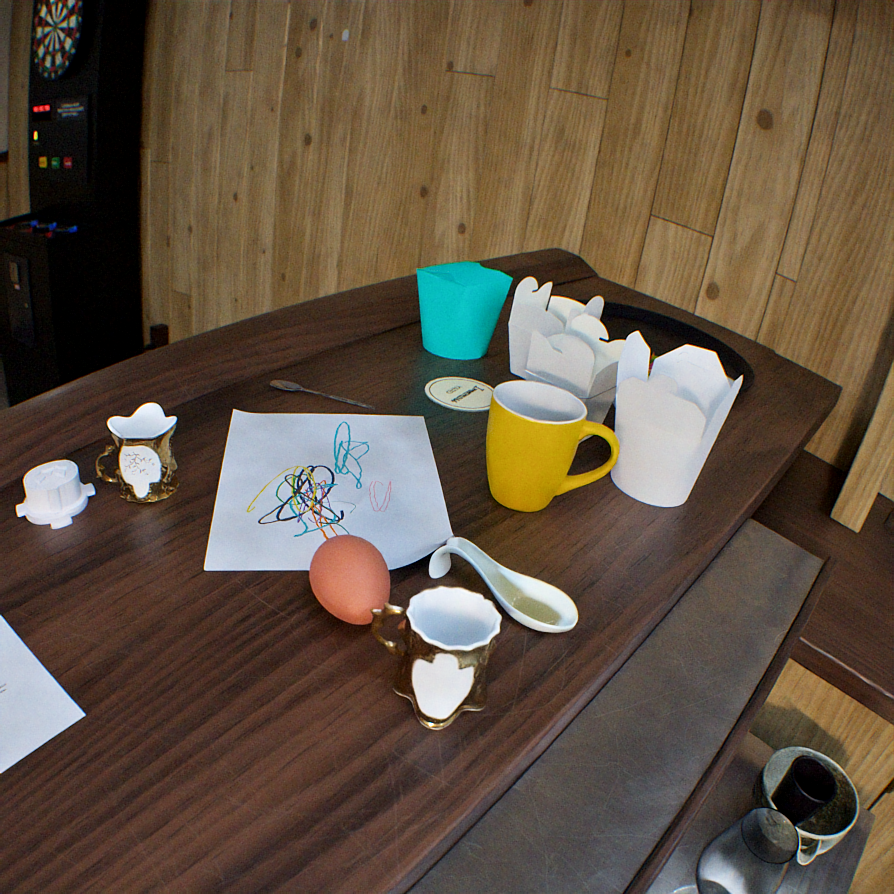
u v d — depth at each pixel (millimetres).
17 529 626
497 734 519
